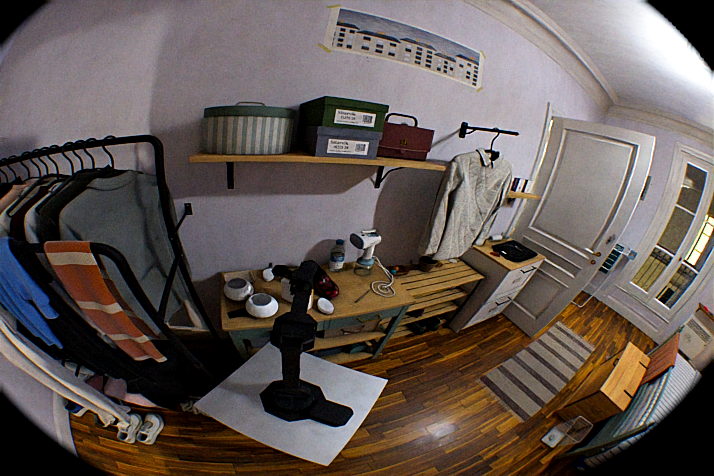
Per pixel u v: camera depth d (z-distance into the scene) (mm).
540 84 1115
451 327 1675
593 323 1510
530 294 1601
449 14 705
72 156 561
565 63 1039
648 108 950
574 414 493
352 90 851
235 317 804
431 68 879
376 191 1151
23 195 290
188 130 731
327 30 661
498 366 1226
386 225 1286
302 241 1163
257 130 587
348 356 1299
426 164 807
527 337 1497
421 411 907
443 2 649
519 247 1478
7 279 161
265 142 619
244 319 803
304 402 510
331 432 436
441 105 1006
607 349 1085
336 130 644
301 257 1213
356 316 963
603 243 1063
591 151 1090
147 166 736
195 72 614
